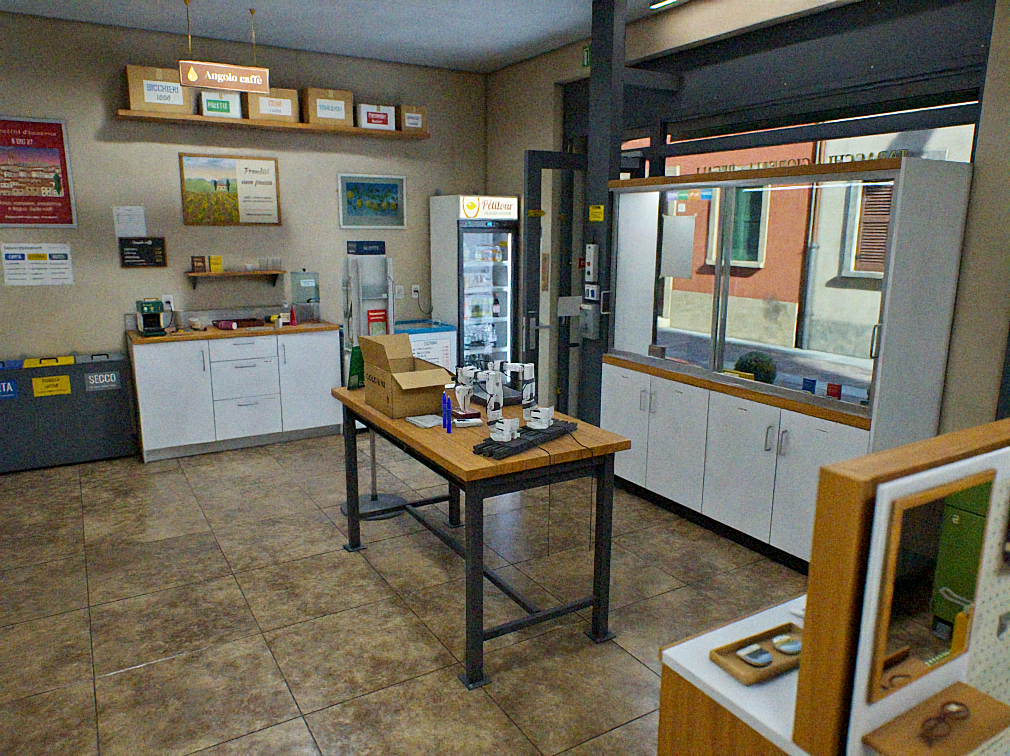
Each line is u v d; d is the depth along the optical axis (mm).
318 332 5726
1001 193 3123
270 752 2383
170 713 2571
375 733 2476
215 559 3759
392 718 2552
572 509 4450
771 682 1374
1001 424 1356
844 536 1087
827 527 1111
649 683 2755
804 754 1193
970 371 3307
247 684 2736
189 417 5340
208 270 5740
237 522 4228
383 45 5646
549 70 5826
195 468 5162
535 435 2817
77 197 5198
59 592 3413
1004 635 1318
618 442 2841
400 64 6237
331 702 2635
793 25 4012
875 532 1041
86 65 5084
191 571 3627
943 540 1112
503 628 2781
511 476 2669
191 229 5622
